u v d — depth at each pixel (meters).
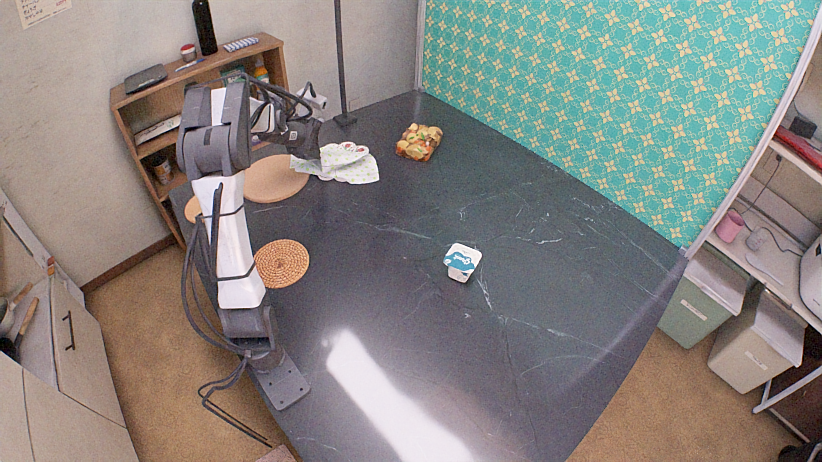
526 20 0.876
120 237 1.369
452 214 0.868
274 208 0.851
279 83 1.428
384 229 0.822
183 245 1.434
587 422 0.523
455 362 0.605
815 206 0.934
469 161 1.025
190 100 0.415
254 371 0.552
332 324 0.644
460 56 1.119
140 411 1.010
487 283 0.730
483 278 0.738
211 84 1.350
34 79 0.757
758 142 0.553
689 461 0.970
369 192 0.909
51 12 0.688
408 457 0.483
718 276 1.168
